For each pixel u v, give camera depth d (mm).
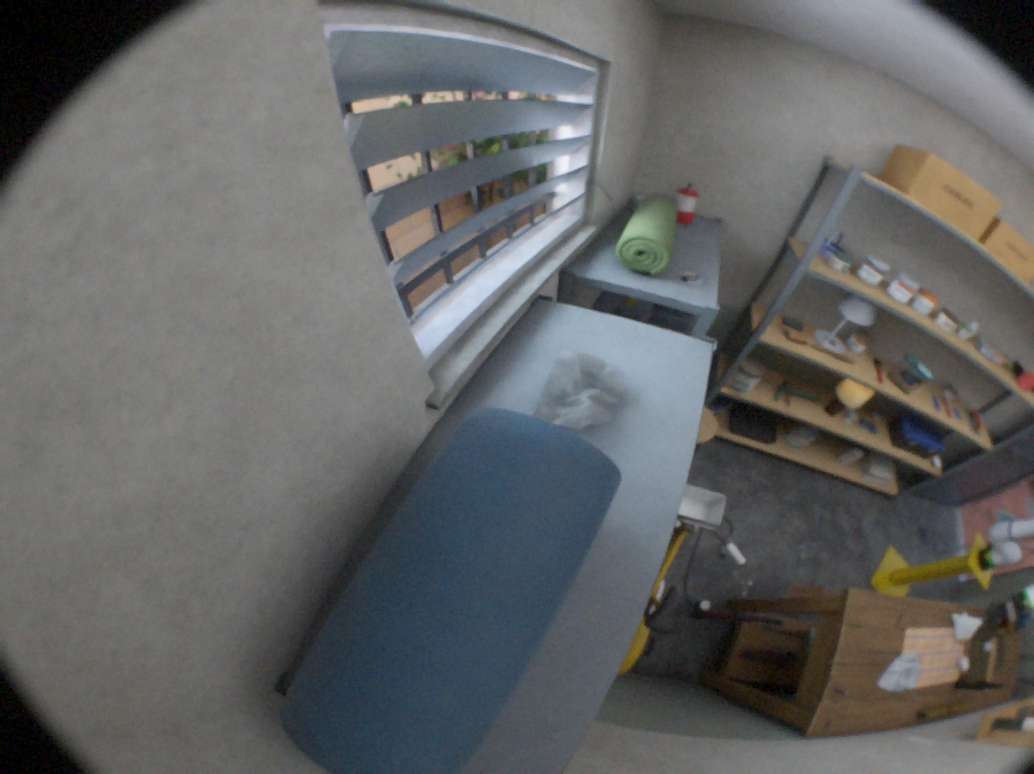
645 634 1117
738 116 711
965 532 1626
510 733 275
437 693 183
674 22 414
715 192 1055
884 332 1222
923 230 711
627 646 349
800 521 1789
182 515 162
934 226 664
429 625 208
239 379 192
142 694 83
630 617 371
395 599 219
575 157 665
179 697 121
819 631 813
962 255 669
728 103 676
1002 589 933
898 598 725
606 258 850
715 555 1685
